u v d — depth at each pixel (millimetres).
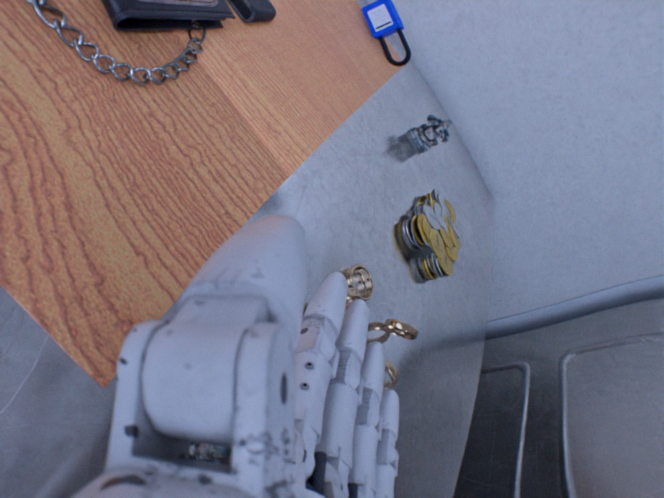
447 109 523
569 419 462
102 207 121
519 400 561
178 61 167
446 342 295
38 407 86
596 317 568
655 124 390
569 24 367
